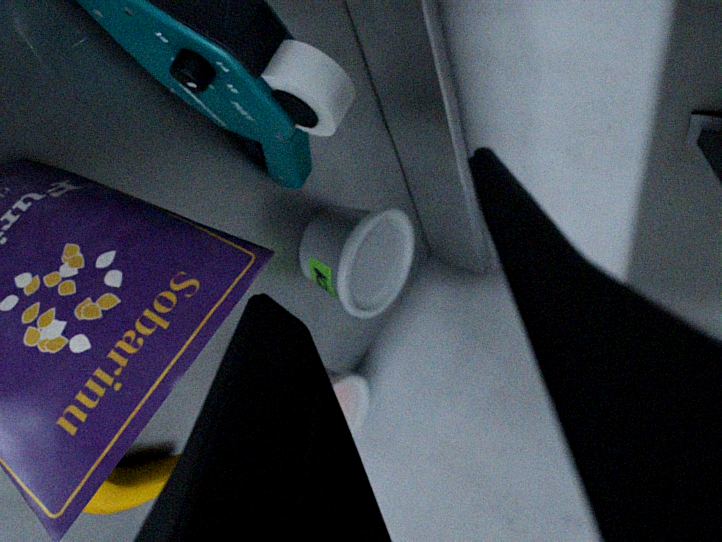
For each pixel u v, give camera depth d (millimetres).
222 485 60
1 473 341
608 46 380
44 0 278
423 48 450
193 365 451
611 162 466
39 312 205
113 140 332
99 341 194
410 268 722
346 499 76
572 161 492
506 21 413
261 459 67
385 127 570
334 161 518
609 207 513
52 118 299
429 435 615
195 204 400
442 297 733
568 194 532
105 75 316
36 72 285
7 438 186
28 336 200
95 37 304
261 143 373
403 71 487
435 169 584
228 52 248
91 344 194
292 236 503
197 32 244
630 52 374
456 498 562
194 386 460
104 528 427
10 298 213
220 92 293
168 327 195
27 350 197
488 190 56
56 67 293
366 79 518
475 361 656
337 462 78
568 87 429
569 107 445
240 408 68
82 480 174
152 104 346
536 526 522
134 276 207
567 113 451
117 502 387
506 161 546
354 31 481
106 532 430
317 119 282
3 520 353
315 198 513
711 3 320
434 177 598
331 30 457
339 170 529
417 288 756
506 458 572
